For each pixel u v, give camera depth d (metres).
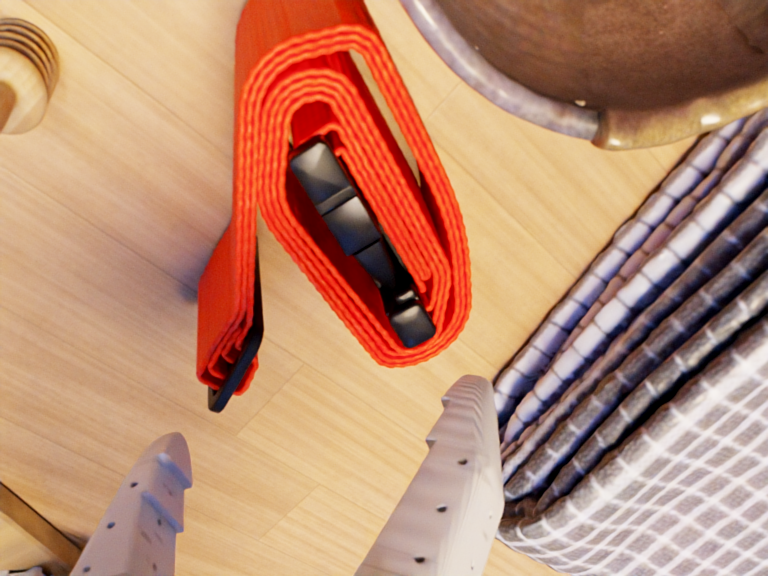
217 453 0.315
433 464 0.135
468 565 0.130
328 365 0.290
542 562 0.292
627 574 0.297
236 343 0.215
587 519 0.259
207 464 0.319
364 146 0.180
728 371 0.219
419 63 0.217
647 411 0.241
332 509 0.347
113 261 0.250
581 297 0.272
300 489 0.335
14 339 0.266
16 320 0.260
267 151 0.178
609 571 0.295
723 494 0.269
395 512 0.132
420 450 0.327
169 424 0.301
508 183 0.246
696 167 0.240
